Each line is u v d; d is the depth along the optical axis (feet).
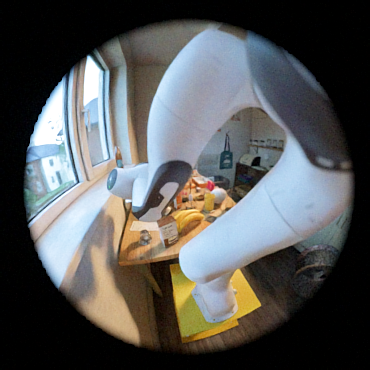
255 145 5.843
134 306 1.299
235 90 0.292
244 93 0.294
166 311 2.049
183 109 0.356
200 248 0.641
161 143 0.472
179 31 1.797
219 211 2.395
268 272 2.809
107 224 1.419
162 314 1.960
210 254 0.591
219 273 0.573
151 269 3.277
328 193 0.191
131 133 3.726
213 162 6.185
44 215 0.672
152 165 0.544
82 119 1.379
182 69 0.265
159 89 0.363
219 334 1.428
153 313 1.863
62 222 0.813
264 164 5.889
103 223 1.308
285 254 3.258
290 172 0.299
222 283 0.897
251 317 1.674
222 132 5.937
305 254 2.129
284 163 0.335
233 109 0.358
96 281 0.767
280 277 2.509
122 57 1.855
